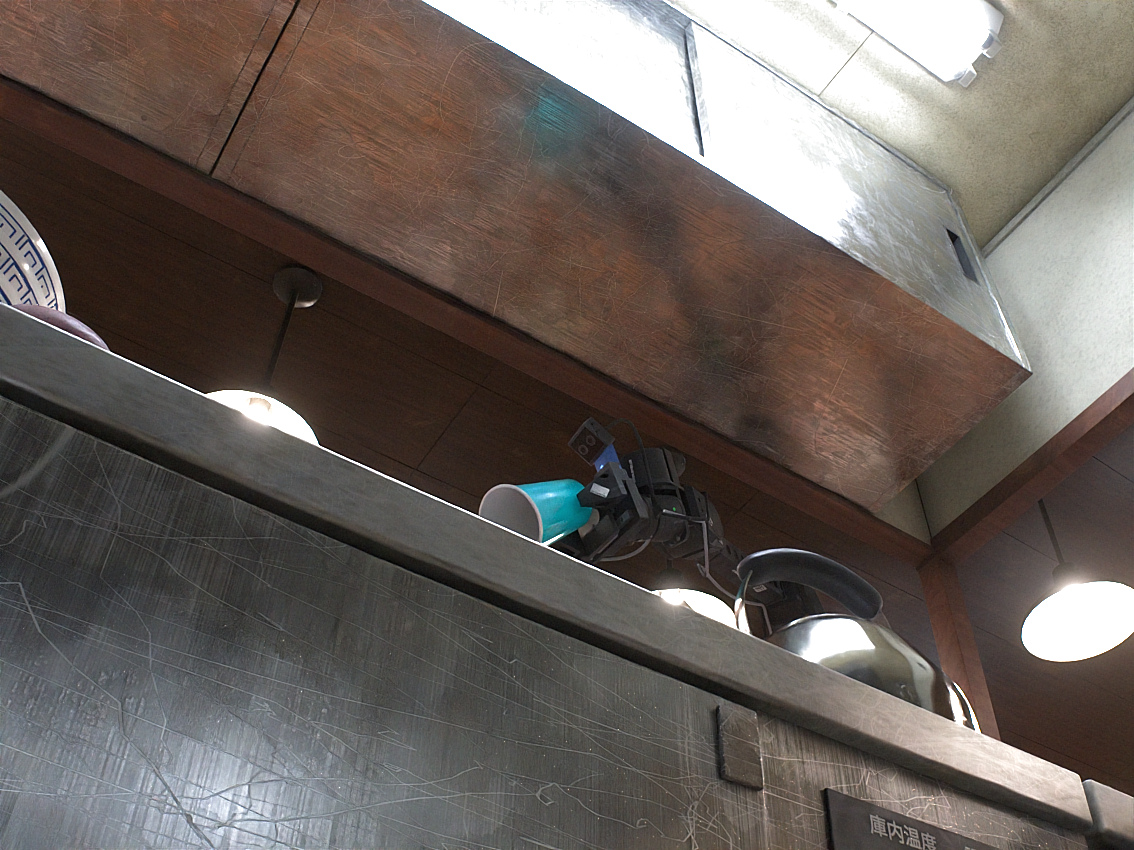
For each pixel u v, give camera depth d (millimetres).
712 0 1946
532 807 473
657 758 529
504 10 1597
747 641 613
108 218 2262
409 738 462
